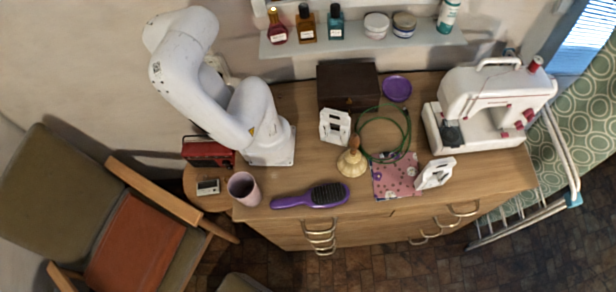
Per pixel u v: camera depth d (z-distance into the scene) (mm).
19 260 947
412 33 694
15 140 1035
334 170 793
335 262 1454
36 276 1028
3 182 789
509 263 1321
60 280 954
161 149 1362
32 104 933
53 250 985
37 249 920
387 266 1414
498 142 717
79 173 1080
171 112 1092
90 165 1132
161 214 1184
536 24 737
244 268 1479
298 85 946
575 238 1303
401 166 777
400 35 698
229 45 816
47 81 834
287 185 786
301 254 1492
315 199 737
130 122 1130
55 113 1011
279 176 801
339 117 728
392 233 1159
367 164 792
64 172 1016
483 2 687
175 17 448
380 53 878
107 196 1217
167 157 1444
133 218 1195
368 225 956
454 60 906
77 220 1086
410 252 1434
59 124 1088
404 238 1336
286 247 1321
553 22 720
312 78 973
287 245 1263
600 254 1215
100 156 1397
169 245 1086
